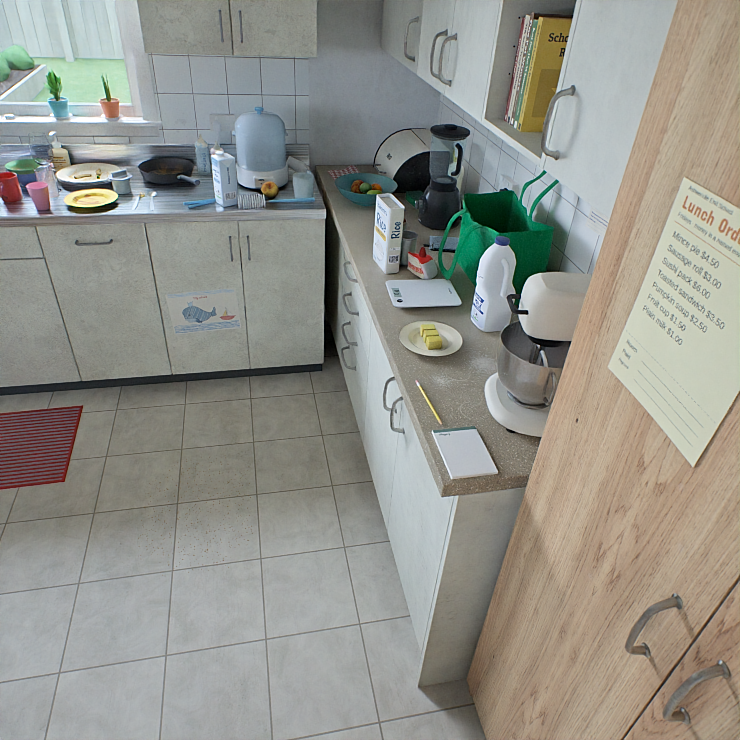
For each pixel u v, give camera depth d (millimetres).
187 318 2605
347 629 1905
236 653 1822
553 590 1143
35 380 2638
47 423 2593
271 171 2519
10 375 2598
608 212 1089
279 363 2852
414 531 1661
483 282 1669
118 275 2425
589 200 1145
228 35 2230
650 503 835
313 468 2472
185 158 2754
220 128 2663
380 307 1808
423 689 1765
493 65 1524
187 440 2565
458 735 1668
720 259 677
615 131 1051
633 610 894
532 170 1999
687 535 766
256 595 1984
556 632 1144
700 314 713
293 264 2555
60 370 2633
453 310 1818
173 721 1656
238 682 1752
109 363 2662
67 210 2275
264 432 2633
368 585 2039
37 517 2192
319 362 2897
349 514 2285
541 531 1174
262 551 2127
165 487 2343
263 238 2457
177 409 2725
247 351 2774
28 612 1891
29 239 2268
